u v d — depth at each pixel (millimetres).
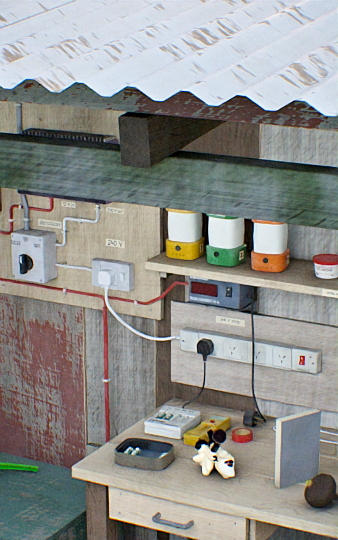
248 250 3750
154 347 3979
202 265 3613
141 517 3463
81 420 4177
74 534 3806
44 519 3771
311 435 3393
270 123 1808
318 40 2046
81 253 3992
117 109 1918
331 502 3300
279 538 3932
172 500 3383
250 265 3611
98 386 4112
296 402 3766
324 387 3712
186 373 3919
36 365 4209
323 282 3460
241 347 3767
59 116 3912
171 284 3898
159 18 2262
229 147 3699
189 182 1959
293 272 3546
